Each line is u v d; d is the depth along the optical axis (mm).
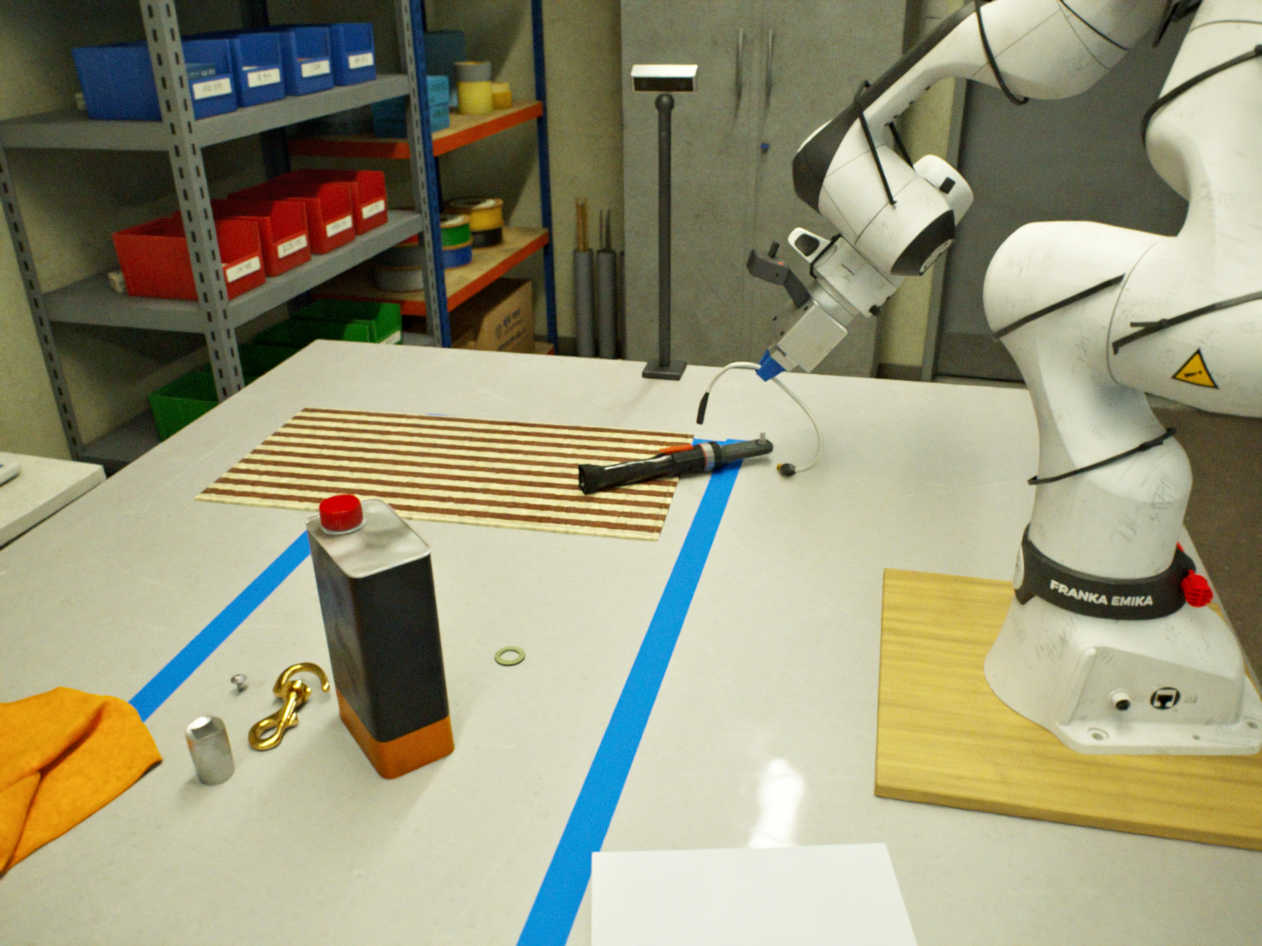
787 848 735
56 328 2123
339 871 736
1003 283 780
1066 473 770
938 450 1352
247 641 989
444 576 1090
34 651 976
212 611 1035
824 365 3240
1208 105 688
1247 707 846
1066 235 754
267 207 2247
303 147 2743
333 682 931
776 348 1207
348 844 759
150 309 1971
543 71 3356
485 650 972
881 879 709
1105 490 758
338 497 801
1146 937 675
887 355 3633
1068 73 905
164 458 1358
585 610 1030
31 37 1974
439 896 716
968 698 878
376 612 751
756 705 896
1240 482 2959
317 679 935
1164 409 3441
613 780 816
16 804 766
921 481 1273
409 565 753
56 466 1461
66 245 2122
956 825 768
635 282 3289
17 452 2062
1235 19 685
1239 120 677
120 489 1279
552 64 3504
